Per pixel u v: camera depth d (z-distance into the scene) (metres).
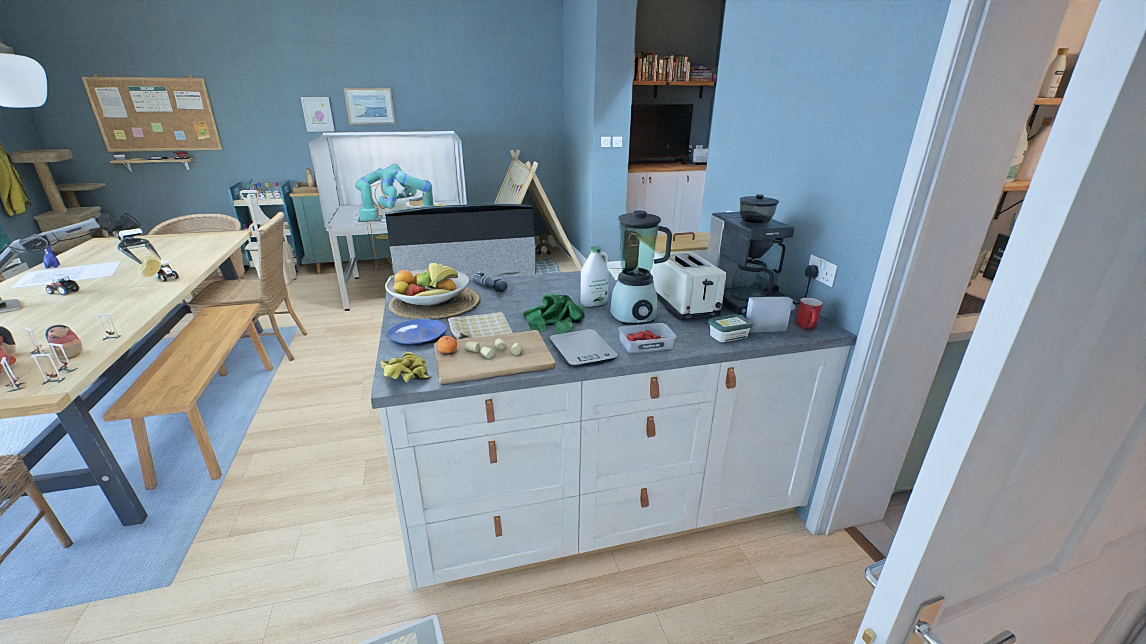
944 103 1.473
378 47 4.799
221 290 3.470
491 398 1.592
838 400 1.993
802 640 1.785
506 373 1.586
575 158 5.174
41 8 4.107
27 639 1.763
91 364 1.987
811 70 1.951
